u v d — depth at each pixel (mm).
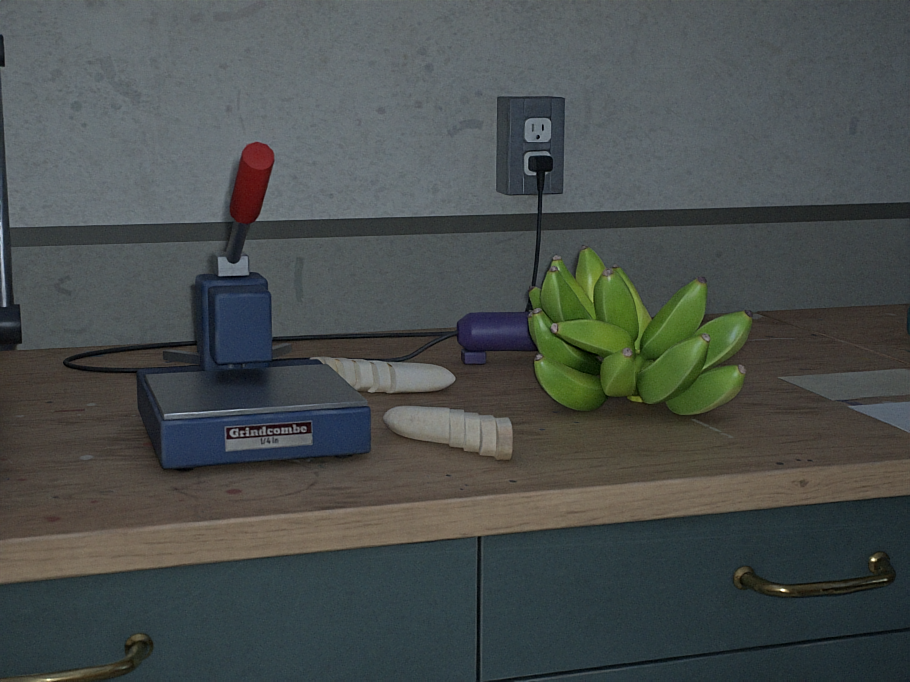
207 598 1056
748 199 1867
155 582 1042
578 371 1344
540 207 1714
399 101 1703
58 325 1633
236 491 1093
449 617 1119
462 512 1081
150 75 1612
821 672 1234
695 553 1175
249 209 1179
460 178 1744
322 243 1707
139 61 1606
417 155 1722
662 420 1314
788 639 1218
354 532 1058
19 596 1015
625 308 1308
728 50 1819
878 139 1908
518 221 1777
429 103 1715
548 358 1319
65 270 1624
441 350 1619
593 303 1399
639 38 1780
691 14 1795
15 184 1591
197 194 1653
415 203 1733
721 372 1283
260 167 1123
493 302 1787
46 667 1030
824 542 1211
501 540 1120
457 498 1080
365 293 1735
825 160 1890
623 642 1170
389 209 1724
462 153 1739
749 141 1852
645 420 1314
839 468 1175
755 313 1865
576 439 1247
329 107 1680
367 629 1100
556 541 1134
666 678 1189
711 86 1821
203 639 1061
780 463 1178
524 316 1541
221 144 1650
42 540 990
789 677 1226
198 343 1305
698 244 1858
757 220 1877
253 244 1683
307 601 1081
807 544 1206
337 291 1724
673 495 1133
